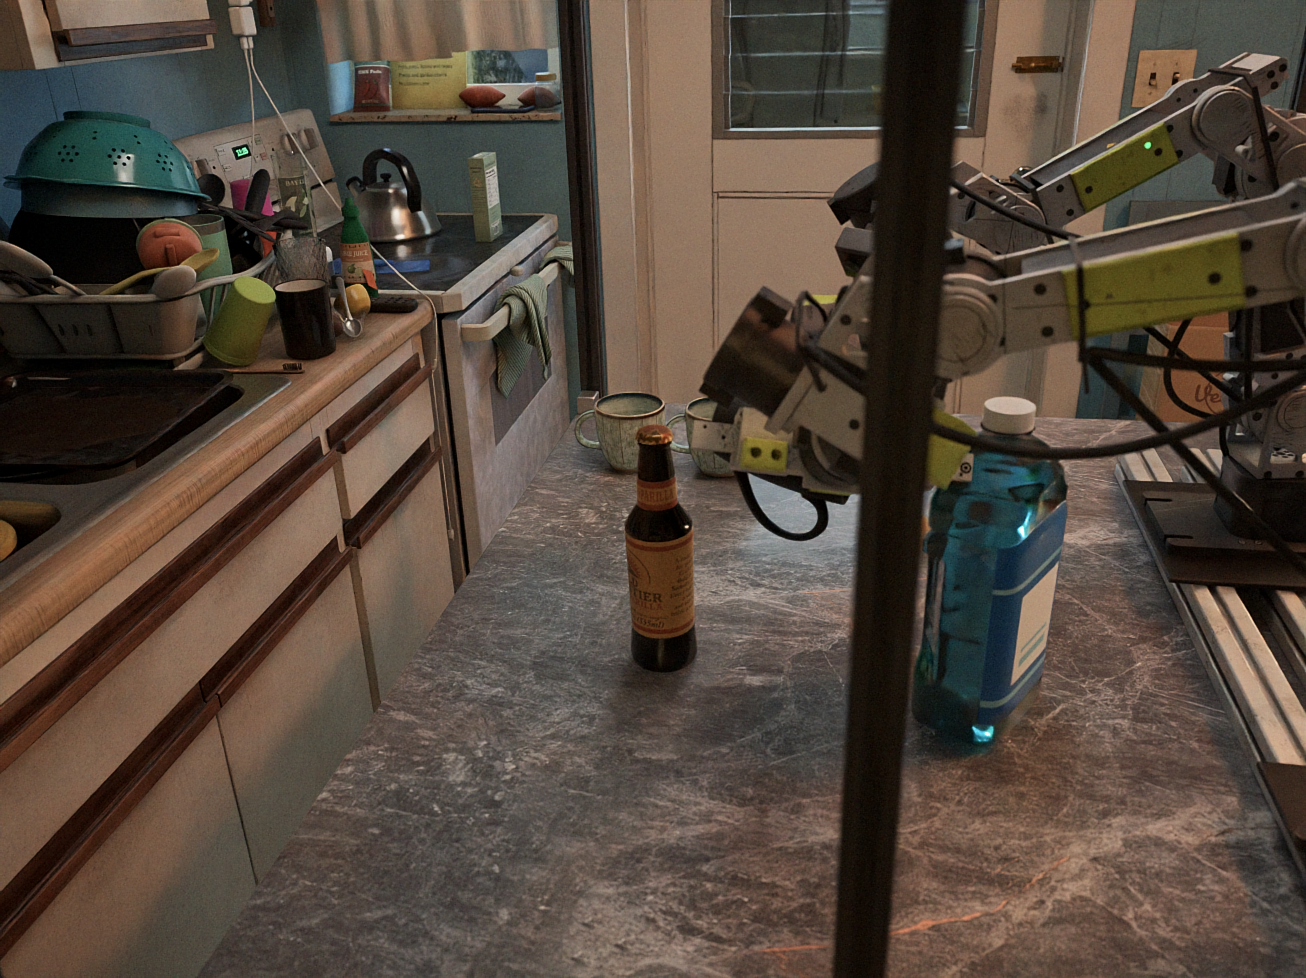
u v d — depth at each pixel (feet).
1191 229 1.934
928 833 2.691
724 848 2.665
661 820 2.759
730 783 2.877
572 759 2.984
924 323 1.009
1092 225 8.260
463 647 3.501
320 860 2.670
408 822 2.781
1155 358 1.905
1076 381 8.773
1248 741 2.896
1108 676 3.258
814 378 2.098
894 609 1.141
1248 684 2.981
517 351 7.701
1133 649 3.381
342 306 6.191
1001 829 2.696
